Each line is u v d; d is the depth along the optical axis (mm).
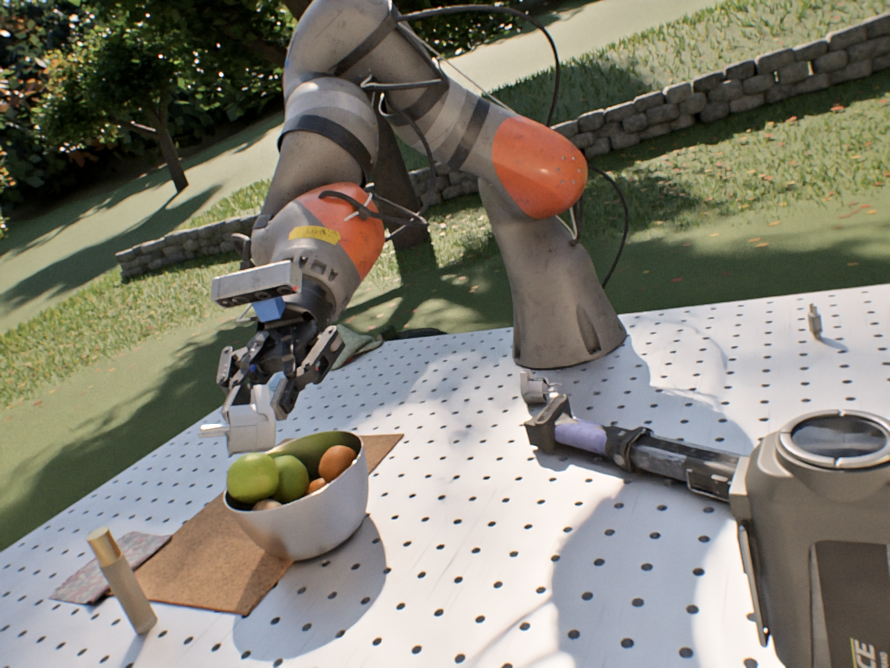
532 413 1050
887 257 3428
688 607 586
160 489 1203
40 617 894
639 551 670
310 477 962
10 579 1032
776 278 3614
